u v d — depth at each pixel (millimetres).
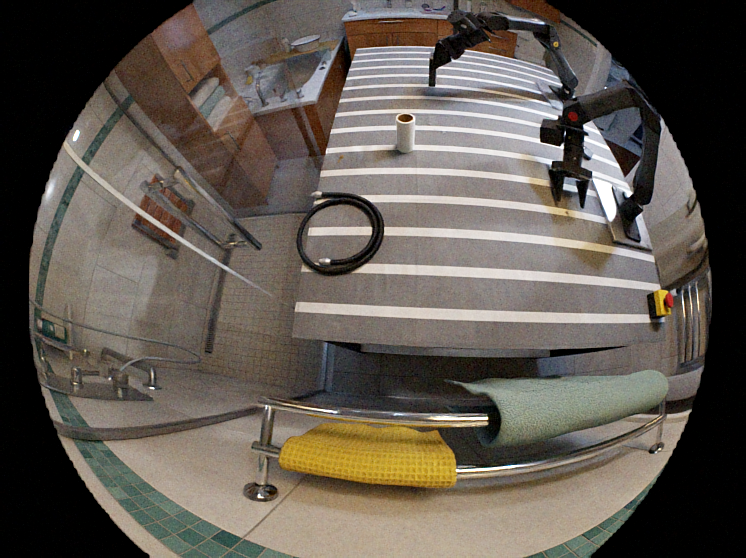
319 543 159
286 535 163
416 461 233
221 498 198
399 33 1392
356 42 1508
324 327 506
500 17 319
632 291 428
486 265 500
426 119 647
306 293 532
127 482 133
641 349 1013
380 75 757
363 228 560
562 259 480
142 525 81
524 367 1231
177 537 98
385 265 528
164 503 140
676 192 542
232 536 137
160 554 54
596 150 558
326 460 237
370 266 531
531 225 512
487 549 137
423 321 485
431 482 215
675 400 499
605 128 1599
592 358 1168
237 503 199
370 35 1432
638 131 1368
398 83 725
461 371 1278
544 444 414
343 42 1802
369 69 782
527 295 470
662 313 346
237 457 327
